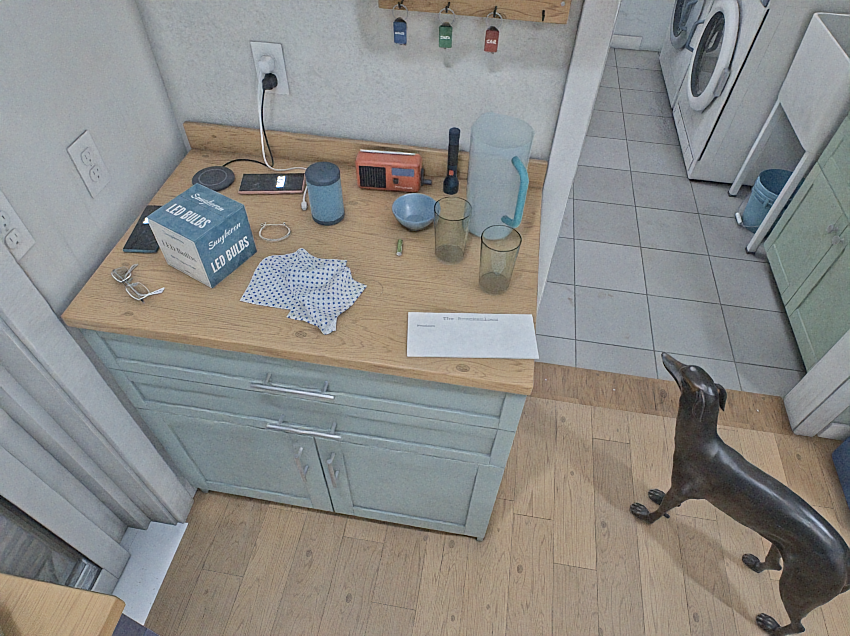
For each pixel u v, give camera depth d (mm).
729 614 1560
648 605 1572
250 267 1147
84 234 1131
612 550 1670
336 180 1160
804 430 1908
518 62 1147
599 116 3299
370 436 1249
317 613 1544
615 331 2225
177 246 1063
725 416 1972
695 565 1645
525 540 1684
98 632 713
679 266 2476
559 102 1197
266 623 1525
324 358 1011
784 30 2291
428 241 1209
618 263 2481
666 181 2889
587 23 1055
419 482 1398
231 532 1683
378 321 1059
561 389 2034
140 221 1220
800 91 2221
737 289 2390
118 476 1438
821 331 1947
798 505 1292
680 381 1403
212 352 1085
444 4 1063
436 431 1188
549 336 2204
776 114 2469
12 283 948
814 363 1948
